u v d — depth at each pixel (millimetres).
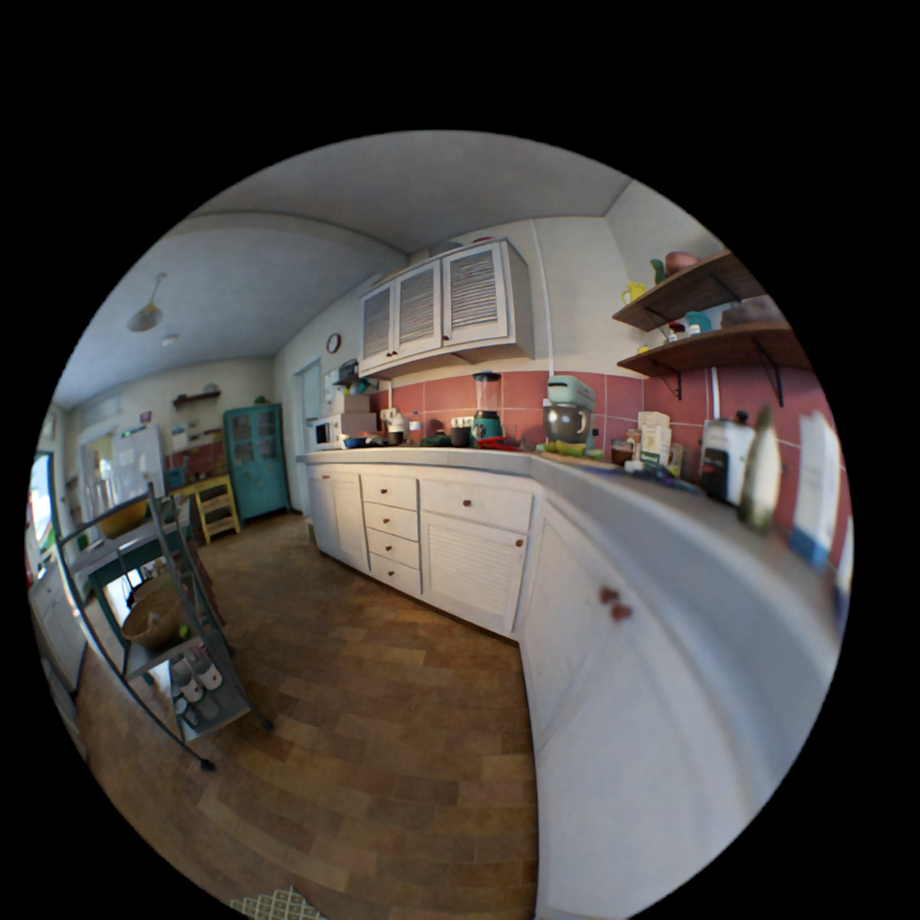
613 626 378
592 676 417
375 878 266
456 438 1033
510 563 1090
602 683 376
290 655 1148
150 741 362
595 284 692
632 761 211
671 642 222
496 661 1168
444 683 1057
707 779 67
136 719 398
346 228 671
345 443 1434
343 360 1982
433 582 1427
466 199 464
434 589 1438
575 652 528
